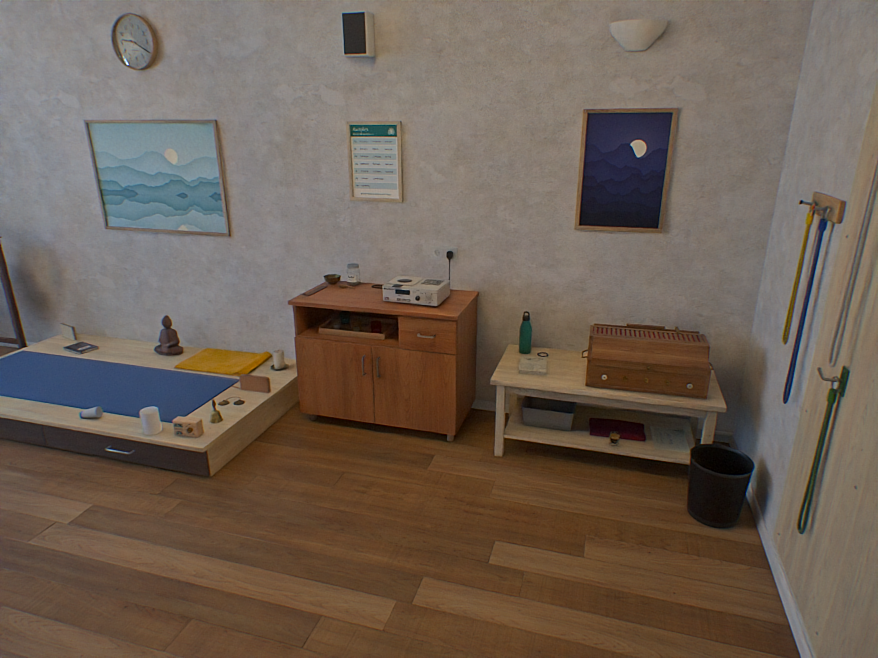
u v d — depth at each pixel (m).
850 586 1.688
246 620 2.188
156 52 3.671
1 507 2.845
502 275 3.488
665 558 2.495
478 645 2.080
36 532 2.668
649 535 2.634
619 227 3.192
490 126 3.237
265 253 3.916
